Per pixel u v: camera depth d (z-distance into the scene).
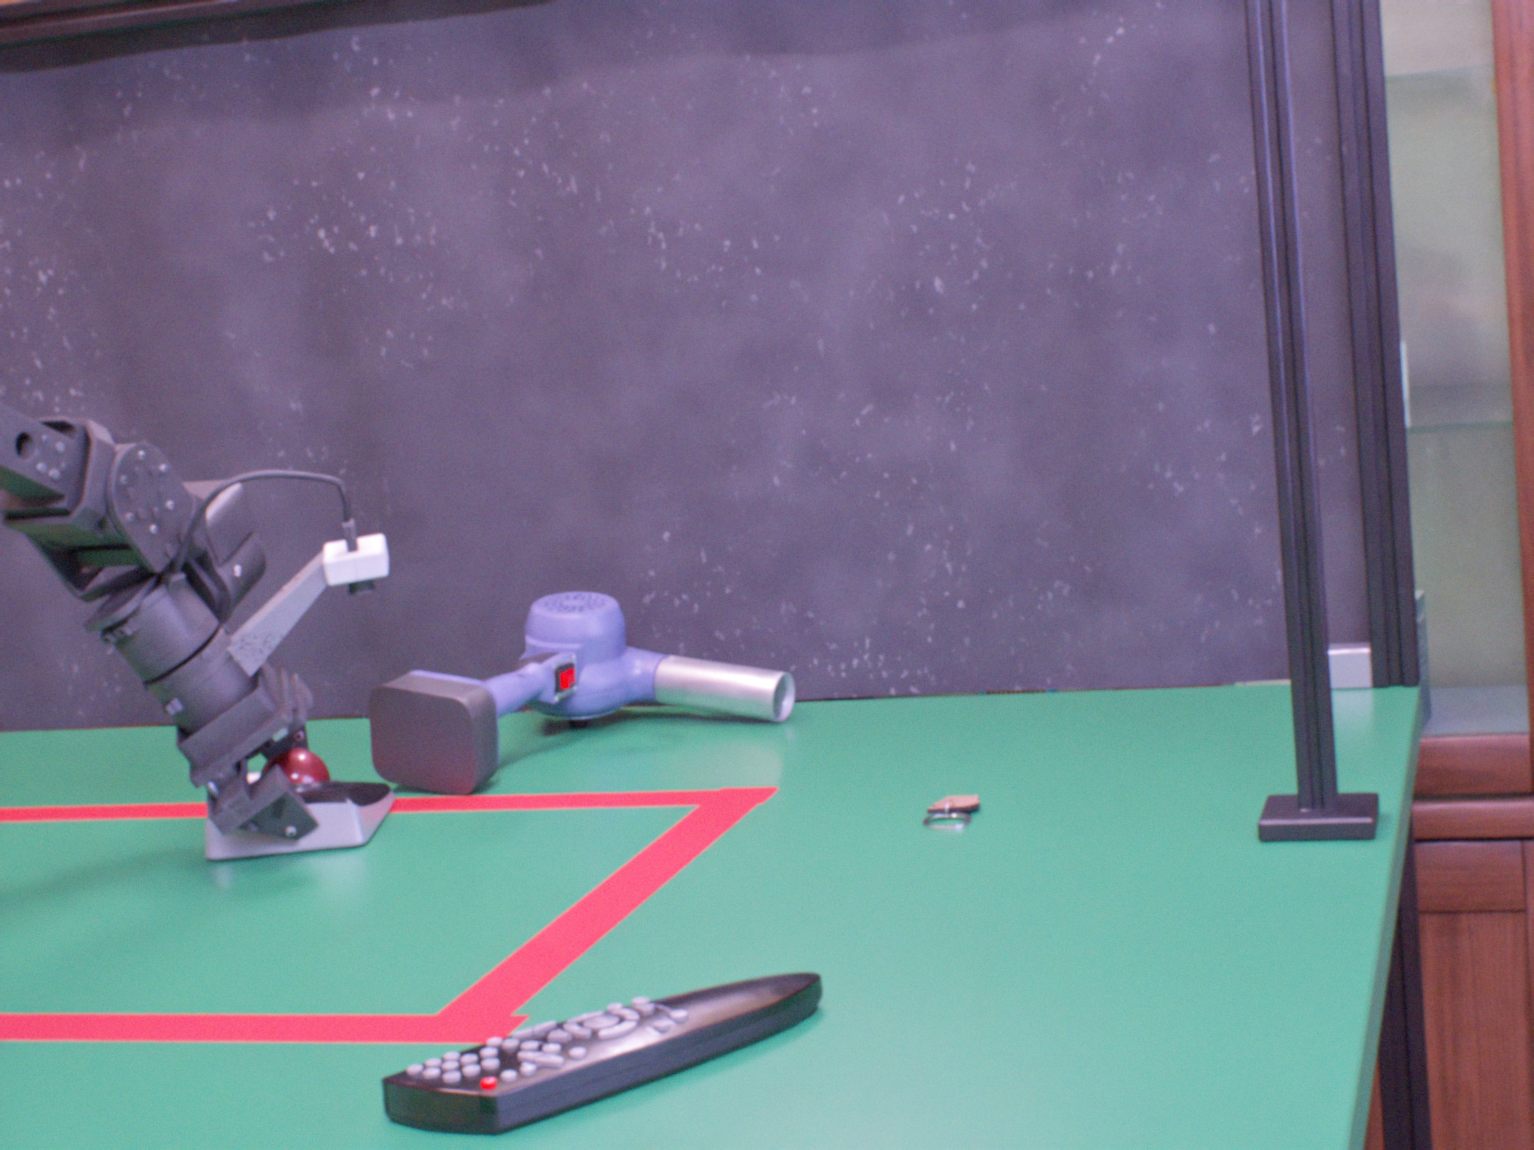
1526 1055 1.941
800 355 1.785
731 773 1.601
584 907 1.308
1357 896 1.195
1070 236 1.716
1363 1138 0.968
